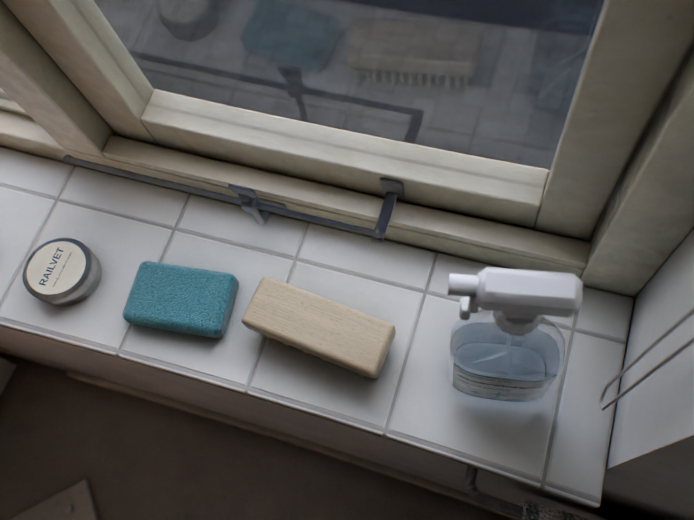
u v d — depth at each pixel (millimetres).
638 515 843
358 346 633
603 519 1027
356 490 1614
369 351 630
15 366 1850
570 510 1075
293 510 1617
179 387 1299
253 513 1627
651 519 835
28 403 1808
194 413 1724
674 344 494
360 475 1625
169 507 1660
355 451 1444
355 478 1624
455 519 1563
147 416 1751
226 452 1689
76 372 1747
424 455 1051
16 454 1762
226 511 1637
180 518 1647
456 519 1563
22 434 1779
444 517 1568
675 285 534
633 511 825
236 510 1635
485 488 1234
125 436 1739
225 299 696
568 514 760
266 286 669
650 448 492
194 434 1717
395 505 1590
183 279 708
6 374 1830
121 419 1757
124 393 1782
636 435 539
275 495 1635
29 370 1842
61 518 1675
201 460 1690
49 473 1732
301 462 1655
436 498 1584
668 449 466
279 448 1674
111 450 1731
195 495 1661
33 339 1225
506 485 1057
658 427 484
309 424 1192
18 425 1789
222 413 1638
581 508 993
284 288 665
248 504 1636
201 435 1713
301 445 1603
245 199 667
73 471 1725
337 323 644
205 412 1662
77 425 1768
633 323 652
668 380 486
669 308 534
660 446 469
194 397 1425
